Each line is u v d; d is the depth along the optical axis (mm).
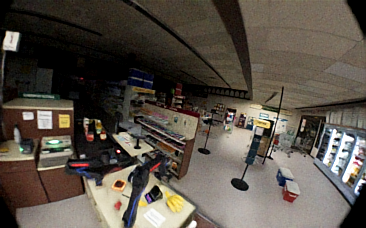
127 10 2101
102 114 5816
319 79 1511
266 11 776
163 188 938
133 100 4660
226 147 4477
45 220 525
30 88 3741
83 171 666
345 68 737
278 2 606
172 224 591
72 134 1367
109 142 1551
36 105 956
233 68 4990
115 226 475
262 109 8849
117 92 5523
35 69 3777
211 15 1991
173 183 2035
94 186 731
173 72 8664
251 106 9432
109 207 599
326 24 471
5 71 2108
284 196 1577
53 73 4911
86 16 2174
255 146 2004
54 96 1480
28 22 1536
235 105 10377
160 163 737
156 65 7296
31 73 3625
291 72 1843
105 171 954
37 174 672
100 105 7276
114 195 720
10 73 2504
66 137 1187
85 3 1657
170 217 647
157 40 3645
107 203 626
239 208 1504
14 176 427
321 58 956
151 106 3193
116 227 471
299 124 6427
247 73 2832
